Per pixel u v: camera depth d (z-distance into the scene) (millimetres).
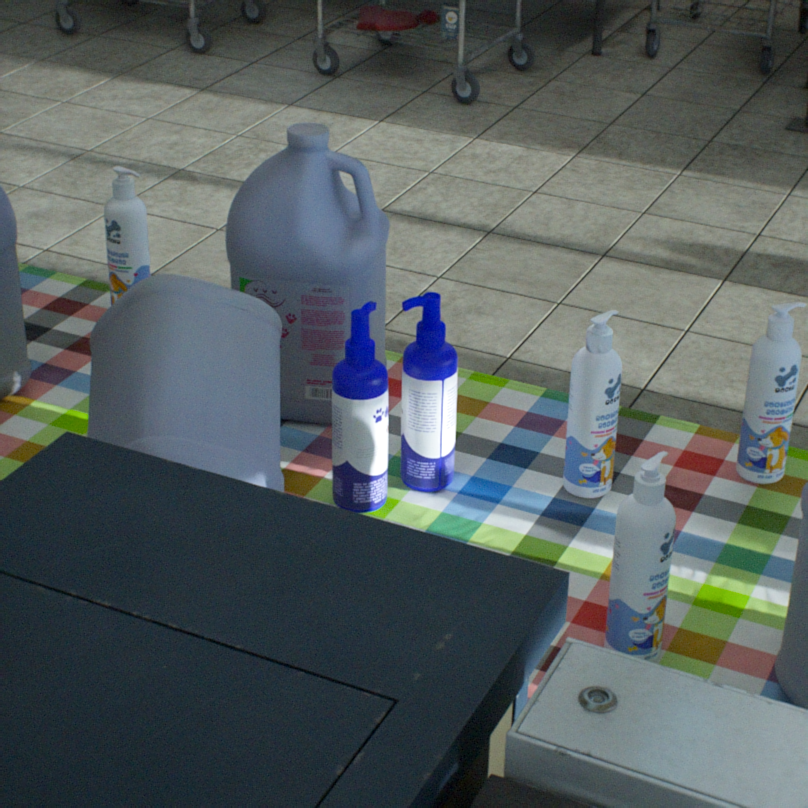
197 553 1081
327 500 1525
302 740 922
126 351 1378
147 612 1023
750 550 1466
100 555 1077
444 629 1014
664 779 890
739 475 1577
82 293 1903
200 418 1341
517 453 1606
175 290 1383
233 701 950
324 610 1029
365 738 925
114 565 1067
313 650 993
